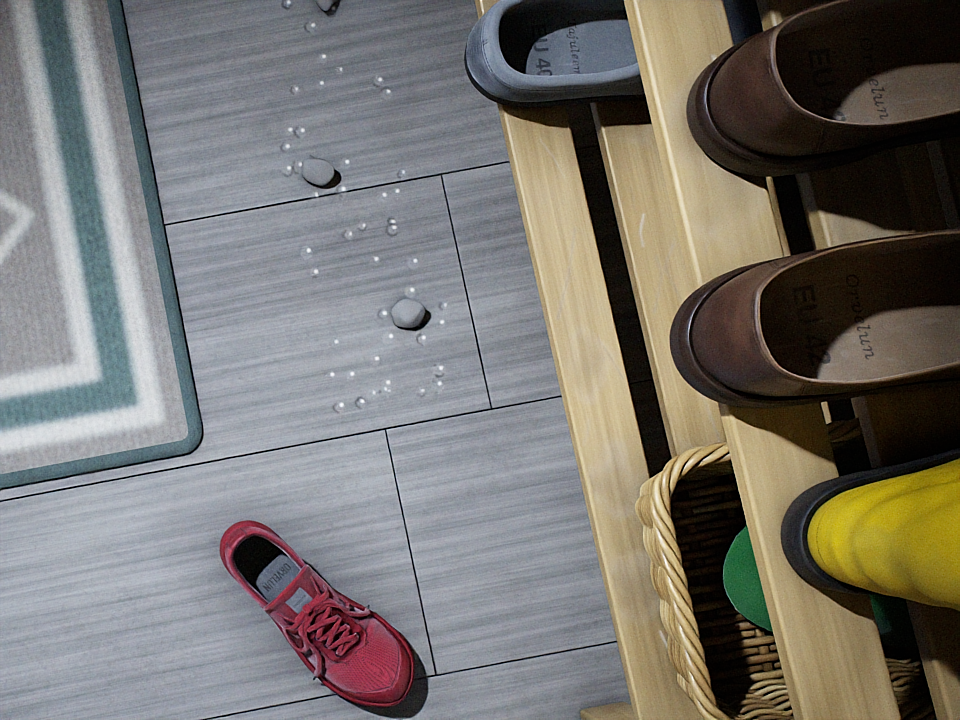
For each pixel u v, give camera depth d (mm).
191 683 993
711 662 842
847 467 831
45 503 1007
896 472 581
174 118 1041
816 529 568
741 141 589
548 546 1005
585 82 841
